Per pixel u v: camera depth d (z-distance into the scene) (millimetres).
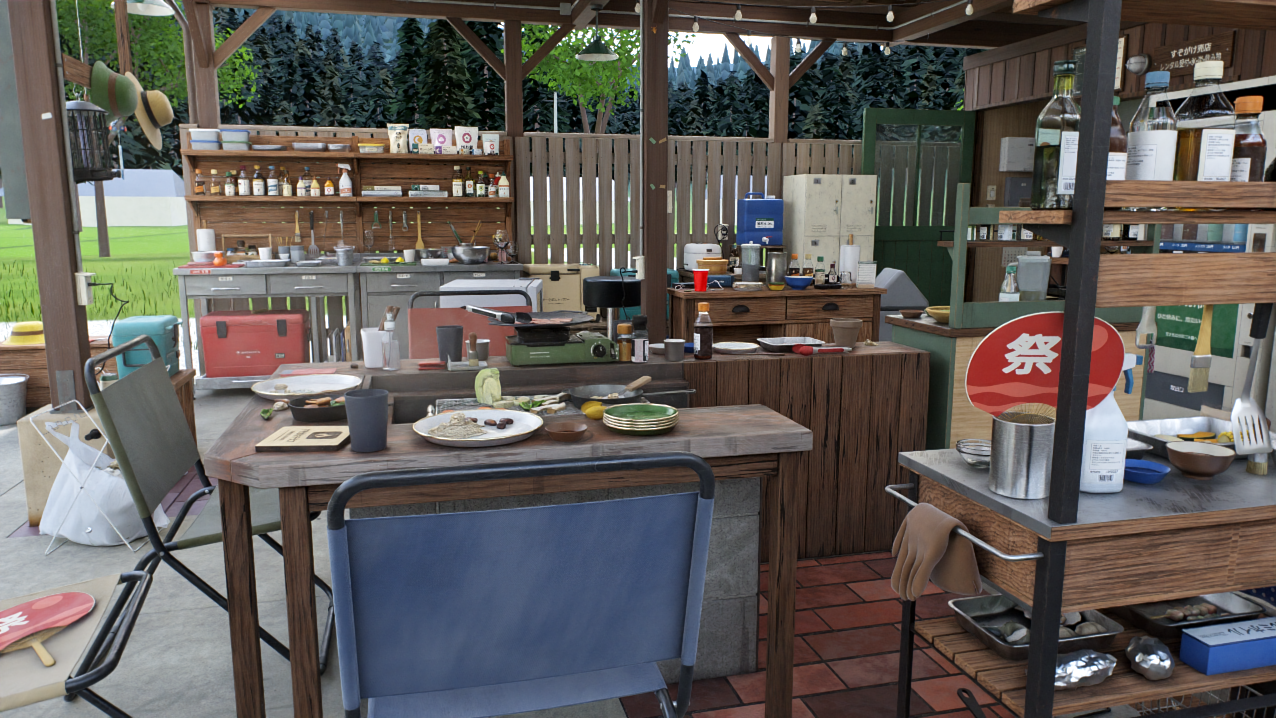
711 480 1277
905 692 1815
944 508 1661
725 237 7053
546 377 2751
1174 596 1464
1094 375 1423
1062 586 1397
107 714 1923
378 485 1150
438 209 6512
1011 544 1476
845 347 3049
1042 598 1401
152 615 2651
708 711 2139
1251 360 1494
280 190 6146
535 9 6527
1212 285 1376
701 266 6577
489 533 1235
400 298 5929
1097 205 1291
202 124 6094
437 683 1324
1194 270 1363
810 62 7149
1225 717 1910
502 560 1255
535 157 6674
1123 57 5785
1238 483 1577
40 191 3311
